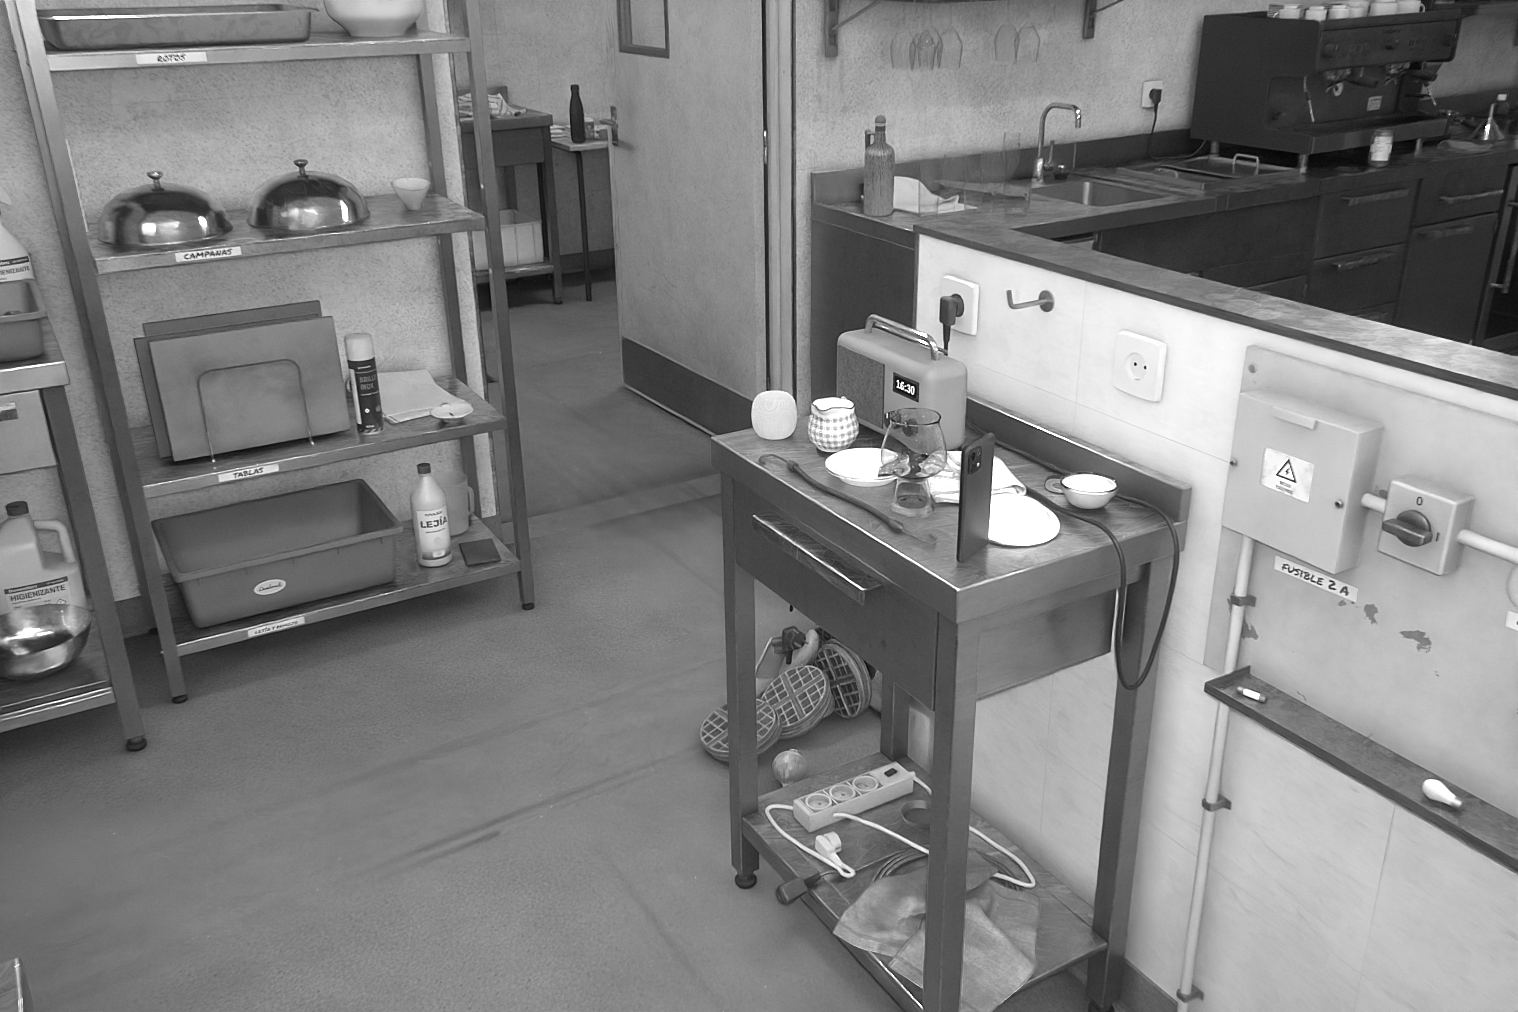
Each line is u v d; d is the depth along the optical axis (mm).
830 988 2243
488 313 6325
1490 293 4970
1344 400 1565
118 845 2631
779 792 2471
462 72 6436
